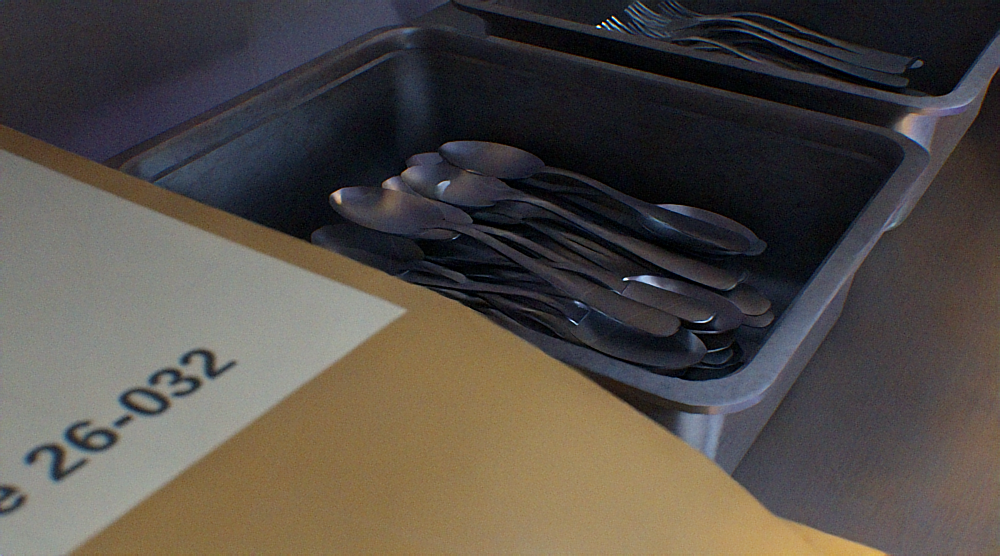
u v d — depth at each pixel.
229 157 0.617
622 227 0.658
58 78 0.824
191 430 0.245
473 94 0.719
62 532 0.220
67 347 0.268
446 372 0.263
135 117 0.895
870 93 0.651
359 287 0.292
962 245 0.714
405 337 0.274
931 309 0.655
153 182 0.576
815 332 0.574
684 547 0.241
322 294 0.289
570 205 0.676
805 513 0.517
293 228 0.673
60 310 0.281
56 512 0.224
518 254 0.571
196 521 0.223
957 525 0.513
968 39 0.852
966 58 0.857
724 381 0.429
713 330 0.564
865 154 0.614
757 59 0.789
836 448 0.554
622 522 0.231
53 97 0.825
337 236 0.627
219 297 0.287
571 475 0.239
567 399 0.263
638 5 0.965
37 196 0.327
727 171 0.654
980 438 0.562
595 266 0.634
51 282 0.291
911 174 0.571
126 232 0.312
